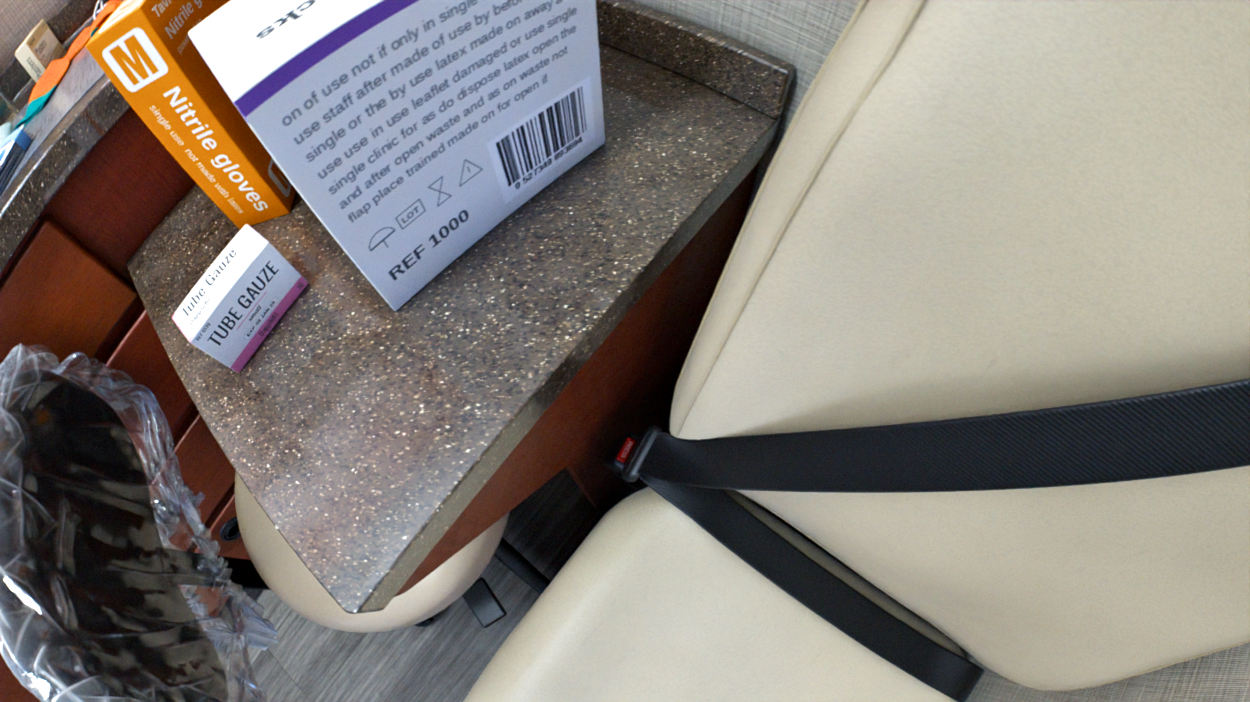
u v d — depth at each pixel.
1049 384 0.213
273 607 0.908
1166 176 0.115
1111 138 0.123
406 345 0.343
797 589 0.499
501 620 0.922
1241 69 0.068
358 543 0.289
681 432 0.437
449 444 0.315
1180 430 0.147
